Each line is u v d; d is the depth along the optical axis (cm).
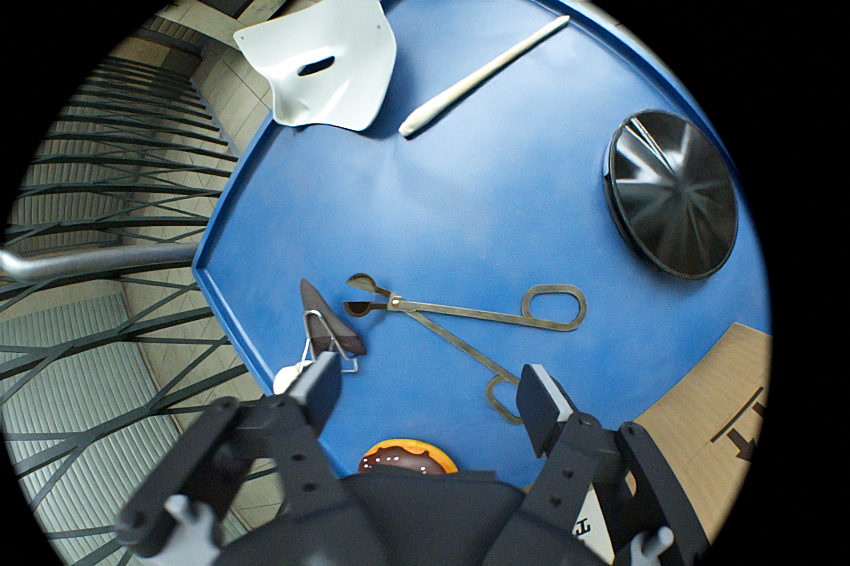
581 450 5.7
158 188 60.2
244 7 60.8
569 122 12.6
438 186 18.1
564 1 7.2
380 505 5.0
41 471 83.0
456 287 19.4
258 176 24.7
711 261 8.7
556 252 15.8
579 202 14.2
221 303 31.0
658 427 12.2
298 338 27.0
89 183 38.9
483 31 12.3
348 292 23.3
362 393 25.2
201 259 30.5
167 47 78.1
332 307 24.4
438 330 20.4
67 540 72.5
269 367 30.1
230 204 26.9
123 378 189.6
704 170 7.2
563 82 11.6
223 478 7.2
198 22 54.7
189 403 188.9
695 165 7.5
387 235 20.7
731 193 6.3
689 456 8.2
